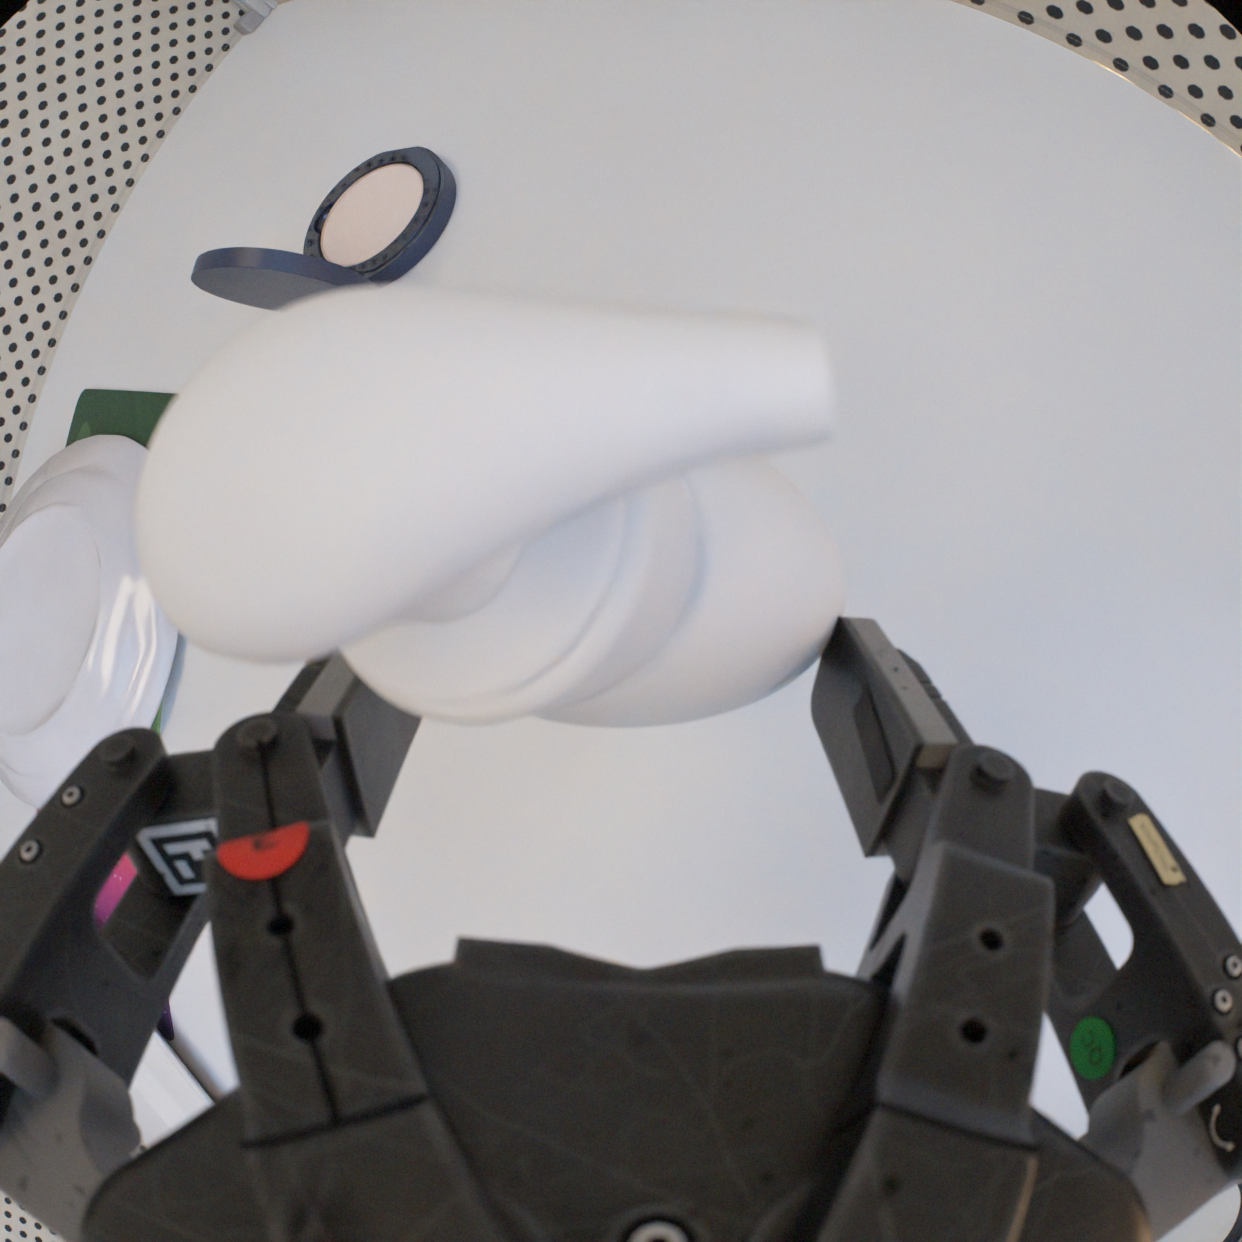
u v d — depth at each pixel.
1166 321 0.143
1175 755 0.151
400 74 0.230
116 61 0.206
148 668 0.259
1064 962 0.060
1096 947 0.061
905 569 0.179
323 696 0.073
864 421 0.180
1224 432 0.139
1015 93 0.150
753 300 0.188
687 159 0.192
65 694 0.254
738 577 0.071
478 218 0.216
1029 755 0.168
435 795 0.226
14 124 0.167
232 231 0.263
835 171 0.176
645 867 0.204
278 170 0.254
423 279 0.224
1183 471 0.147
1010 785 0.063
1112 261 0.148
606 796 0.207
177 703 0.272
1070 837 0.061
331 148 0.242
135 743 0.059
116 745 0.056
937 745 0.072
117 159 0.278
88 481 0.263
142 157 0.298
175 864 0.059
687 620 0.070
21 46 0.115
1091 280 0.152
